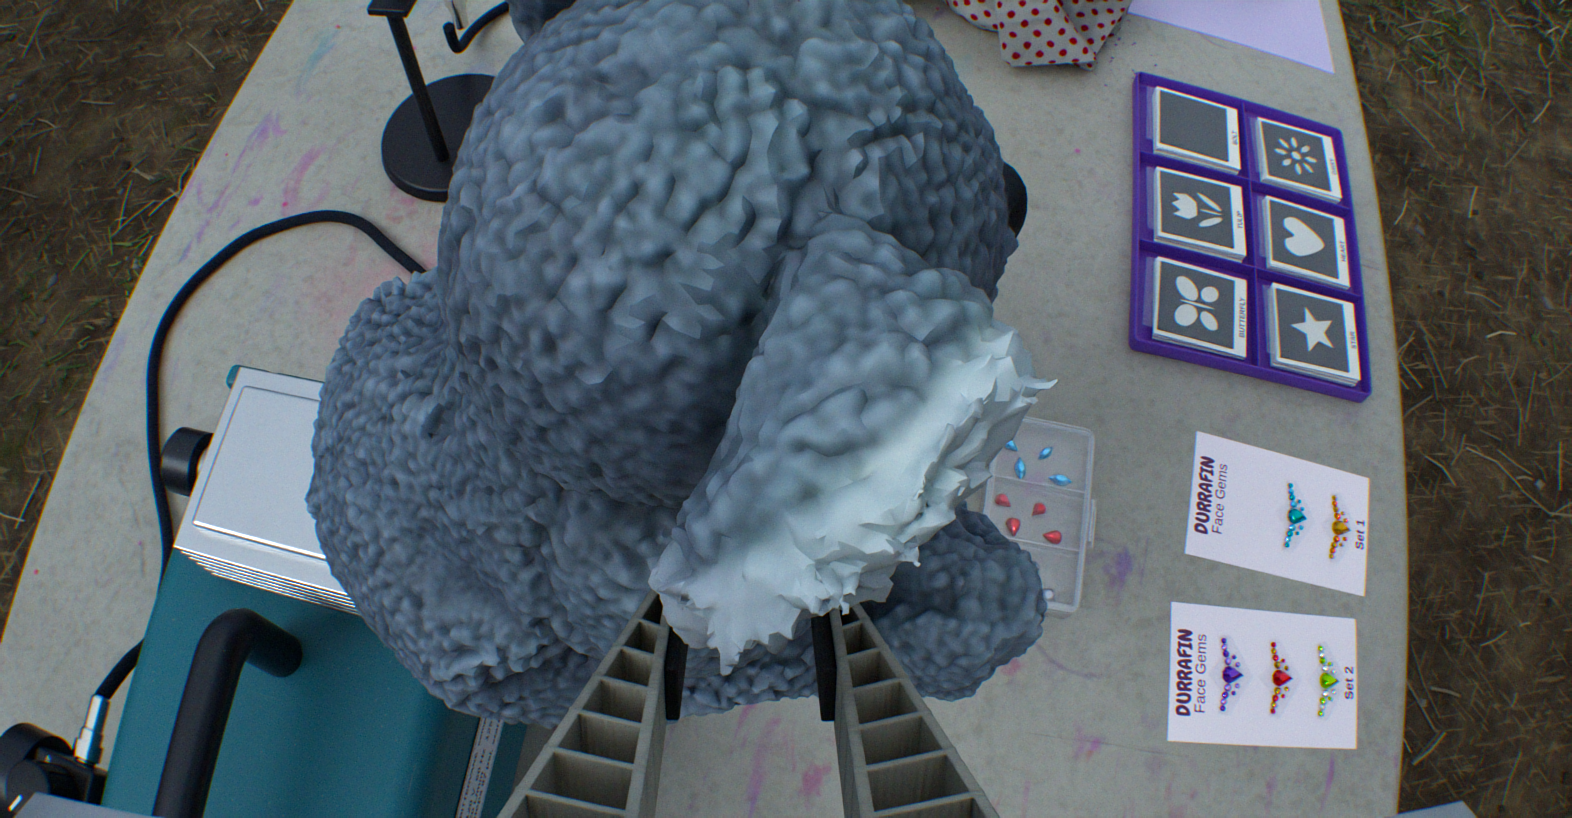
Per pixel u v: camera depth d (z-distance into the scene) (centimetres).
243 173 59.0
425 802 32.3
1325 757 46.9
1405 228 151.7
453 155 58.1
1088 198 59.4
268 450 32.1
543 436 16.2
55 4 167.9
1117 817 45.9
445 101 59.7
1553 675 122.2
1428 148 159.5
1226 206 58.4
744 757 46.8
